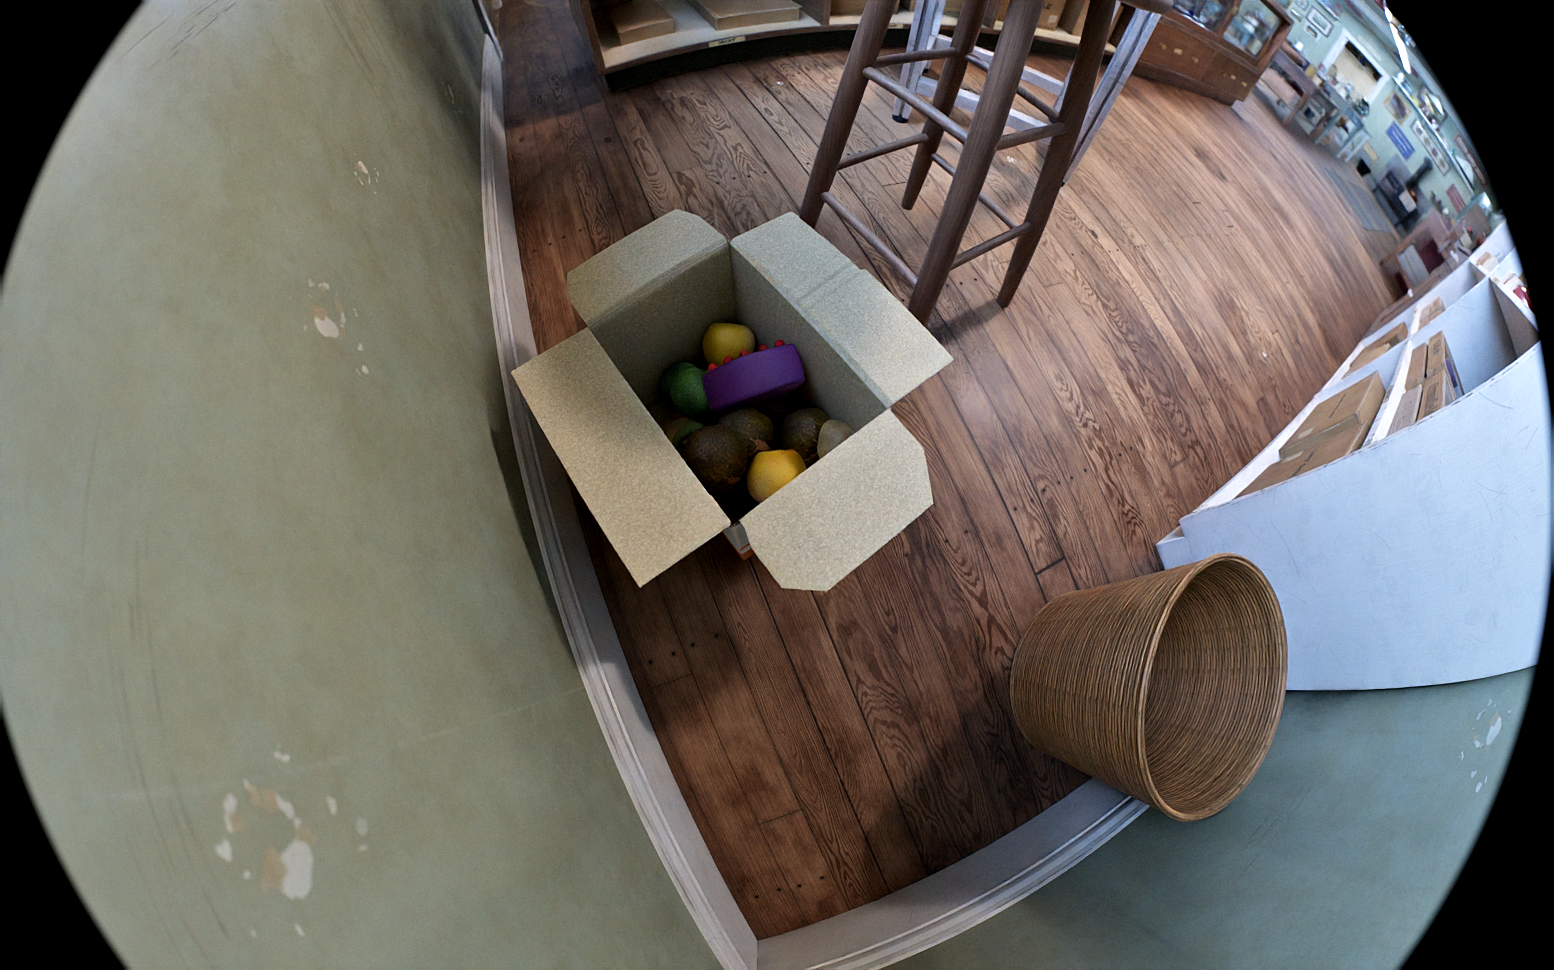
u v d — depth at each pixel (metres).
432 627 0.287
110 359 0.057
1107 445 0.739
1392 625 0.209
